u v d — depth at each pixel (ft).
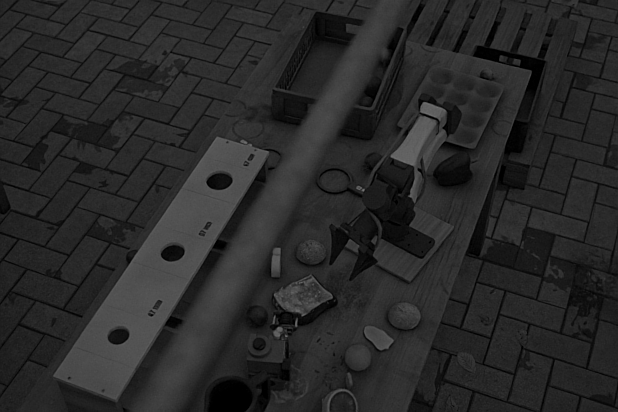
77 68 13.376
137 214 11.428
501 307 10.500
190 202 7.259
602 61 13.561
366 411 6.555
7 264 10.867
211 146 7.696
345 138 8.487
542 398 9.694
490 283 10.731
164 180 11.829
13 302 10.493
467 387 9.781
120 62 13.462
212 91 13.033
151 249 6.928
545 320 10.375
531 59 12.008
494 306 10.500
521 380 9.837
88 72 13.299
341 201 7.945
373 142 8.453
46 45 13.724
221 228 7.076
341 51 9.314
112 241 11.128
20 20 14.151
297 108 8.444
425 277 7.384
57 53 13.597
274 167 8.193
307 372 6.772
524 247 11.105
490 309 10.471
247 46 13.742
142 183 11.790
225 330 2.317
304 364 6.819
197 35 13.916
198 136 12.395
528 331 10.275
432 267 7.455
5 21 14.122
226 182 7.939
